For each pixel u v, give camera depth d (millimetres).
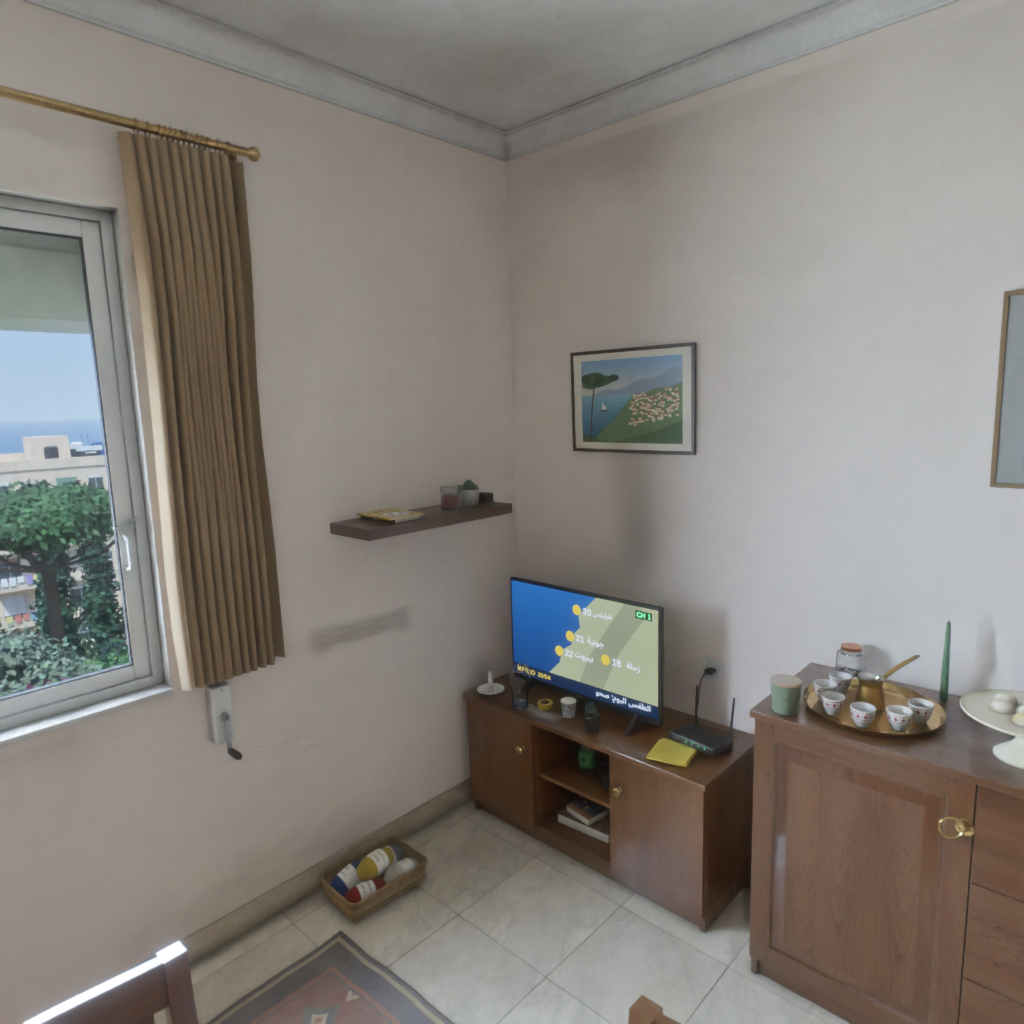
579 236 2737
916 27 1893
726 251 2339
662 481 2627
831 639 2271
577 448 2863
